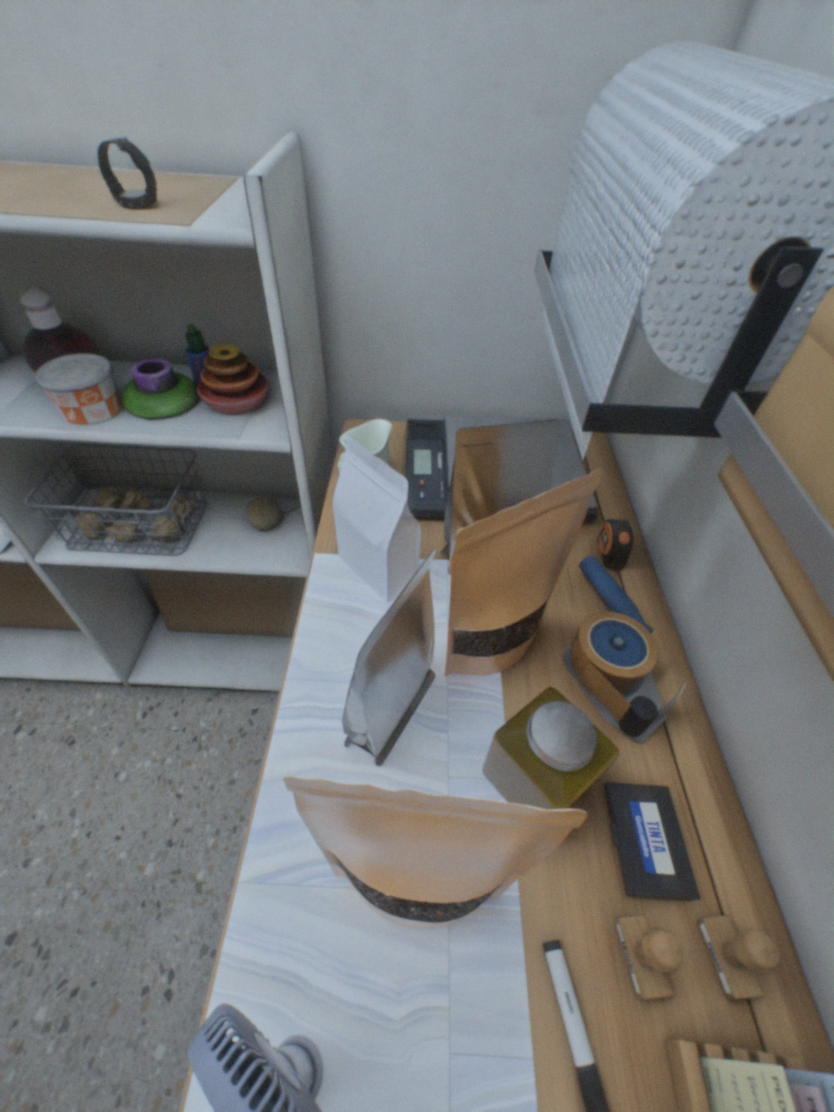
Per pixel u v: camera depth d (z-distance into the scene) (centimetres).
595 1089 44.6
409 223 89.6
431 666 73.0
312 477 101.8
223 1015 33.1
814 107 34.3
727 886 56.4
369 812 37.1
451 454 99.1
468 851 39.2
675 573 80.2
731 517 66.8
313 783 34.5
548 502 55.5
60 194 74.2
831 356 34.2
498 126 79.8
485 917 53.7
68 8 73.0
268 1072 30.2
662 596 82.9
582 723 53.8
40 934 121.2
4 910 124.1
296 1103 30.3
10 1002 113.5
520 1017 48.7
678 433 50.4
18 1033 110.4
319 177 85.4
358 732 62.5
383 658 53.5
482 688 70.9
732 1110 42.0
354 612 78.8
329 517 92.8
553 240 90.6
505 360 106.9
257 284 98.0
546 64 74.7
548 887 55.7
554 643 76.3
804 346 36.7
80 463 132.0
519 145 81.3
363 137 81.4
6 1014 112.2
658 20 71.3
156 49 75.4
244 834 135.9
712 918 53.0
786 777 55.2
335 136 81.5
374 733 58.0
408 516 71.8
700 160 38.3
